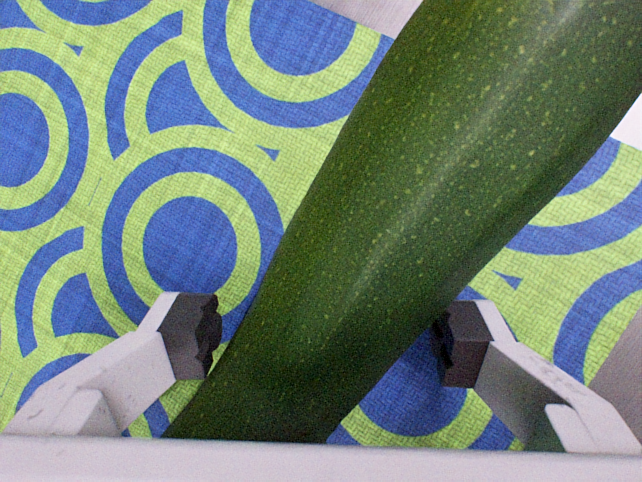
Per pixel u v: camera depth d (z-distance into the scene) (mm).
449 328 90
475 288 113
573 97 62
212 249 128
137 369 84
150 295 133
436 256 72
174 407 132
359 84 118
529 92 61
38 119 140
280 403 83
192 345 90
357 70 118
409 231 70
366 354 81
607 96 63
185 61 129
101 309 137
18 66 142
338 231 75
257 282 126
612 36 59
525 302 110
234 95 126
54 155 139
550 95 61
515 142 64
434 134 66
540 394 76
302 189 122
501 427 112
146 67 132
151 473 51
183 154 130
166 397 133
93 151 136
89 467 52
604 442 63
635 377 108
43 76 140
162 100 131
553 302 109
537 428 71
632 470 53
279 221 124
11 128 143
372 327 78
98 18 135
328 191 79
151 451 55
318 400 84
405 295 75
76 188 138
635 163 104
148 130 132
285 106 123
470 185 67
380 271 73
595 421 67
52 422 66
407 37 72
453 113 64
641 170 104
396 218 70
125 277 135
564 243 108
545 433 68
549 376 76
